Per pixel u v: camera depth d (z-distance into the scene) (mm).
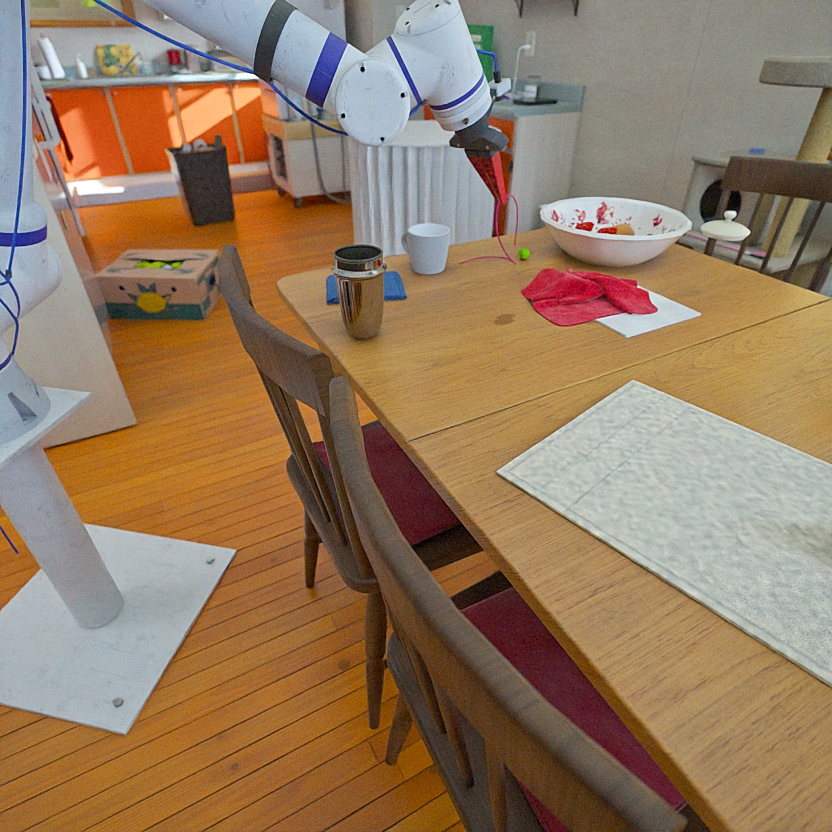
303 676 1175
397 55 791
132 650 1213
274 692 1146
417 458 632
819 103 1587
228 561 1416
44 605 1310
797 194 1383
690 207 2054
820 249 1888
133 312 2620
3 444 904
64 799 988
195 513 1575
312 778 1014
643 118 2550
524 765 289
